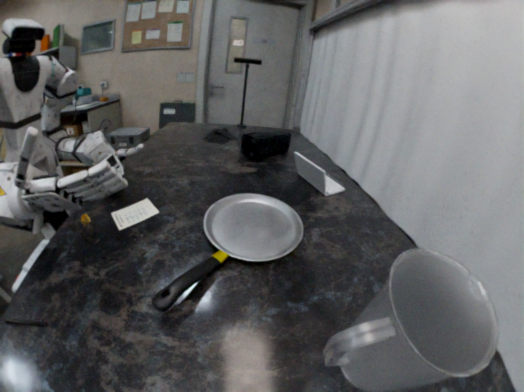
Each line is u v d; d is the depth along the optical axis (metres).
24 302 0.121
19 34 0.154
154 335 0.185
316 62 1.034
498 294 0.153
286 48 1.783
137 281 0.254
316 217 0.483
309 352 0.196
